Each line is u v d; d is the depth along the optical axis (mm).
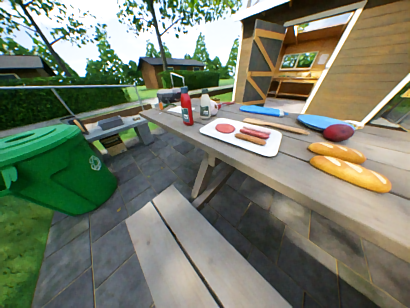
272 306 243
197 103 986
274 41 2212
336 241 620
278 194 929
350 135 315
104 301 485
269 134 405
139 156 1532
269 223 745
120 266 597
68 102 3004
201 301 259
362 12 1493
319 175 245
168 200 514
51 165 576
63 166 627
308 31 2908
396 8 1305
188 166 1308
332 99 2192
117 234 735
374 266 515
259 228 725
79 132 720
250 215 803
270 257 594
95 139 1192
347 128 317
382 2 1351
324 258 565
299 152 323
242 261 319
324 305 437
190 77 5945
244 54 2991
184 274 303
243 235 703
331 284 485
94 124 2497
